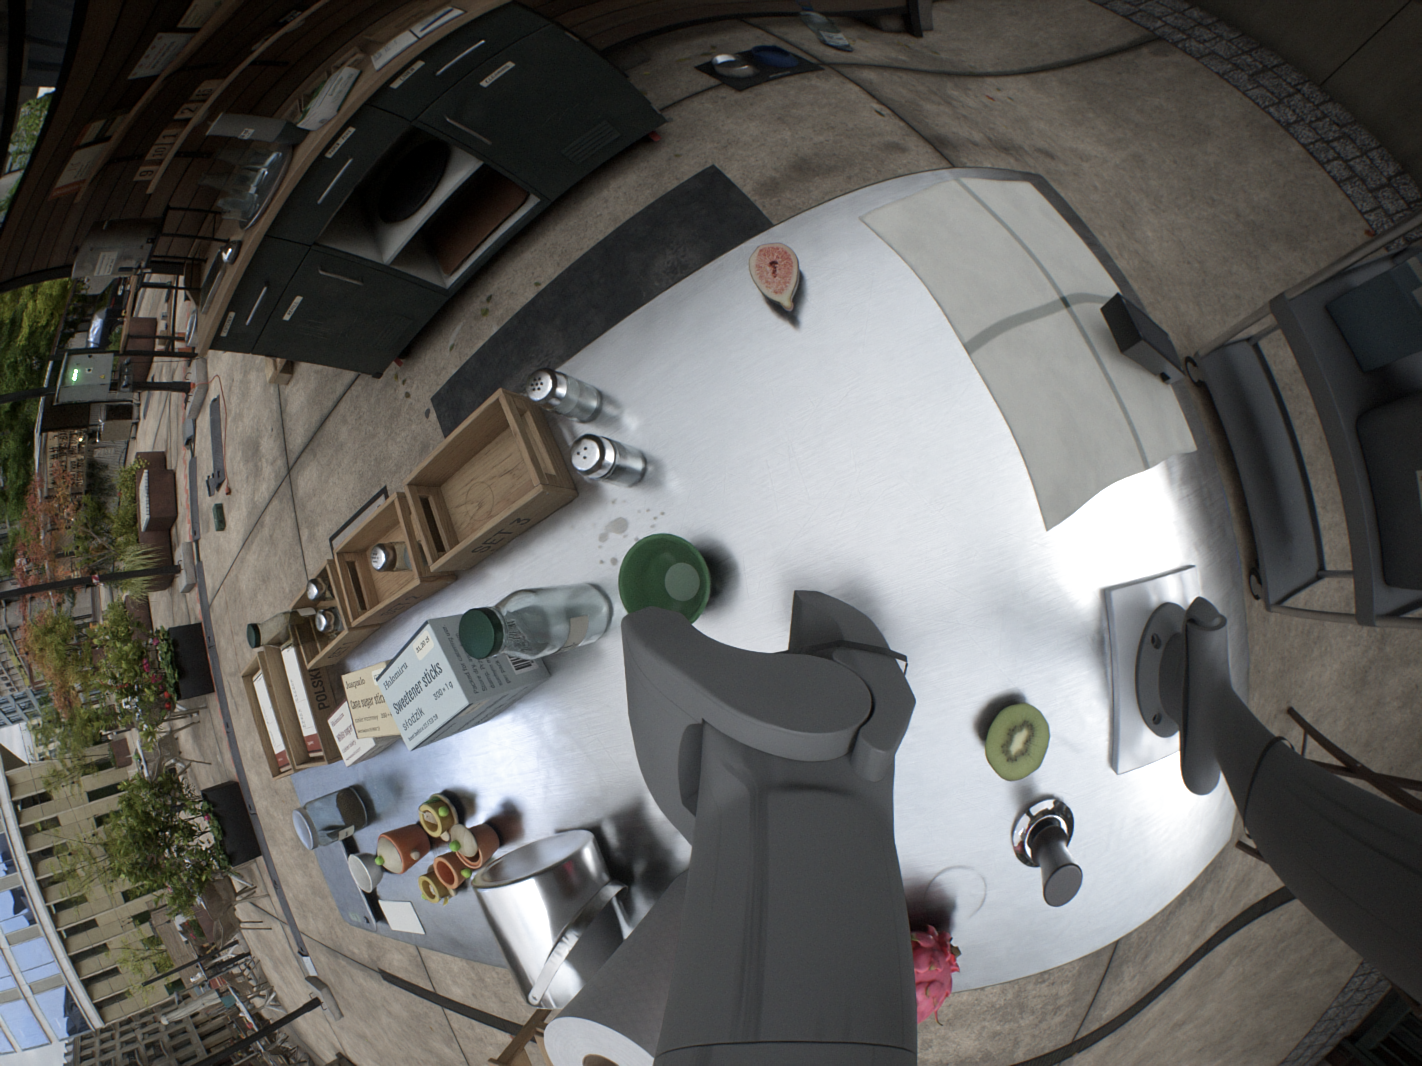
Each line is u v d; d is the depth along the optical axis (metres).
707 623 0.431
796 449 0.347
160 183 0.720
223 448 3.476
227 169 0.857
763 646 0.402
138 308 7.776
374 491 2.161
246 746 4.243
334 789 0.991
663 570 0.440
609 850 0.553
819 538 0.353
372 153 0.773
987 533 0.266
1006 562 0.260
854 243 0.258
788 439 0.349
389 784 0.832
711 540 0.412
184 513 4.596
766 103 0.697
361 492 2.230
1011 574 0.259
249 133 0.556
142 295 7.467
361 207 1.223
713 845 0.124
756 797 0.124
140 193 0.698
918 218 0.207
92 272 0.747
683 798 0.187
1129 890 0.176
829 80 0.463
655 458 0.427
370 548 0.719
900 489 0.303
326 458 2.393
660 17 0.447
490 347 1.579
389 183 1.136
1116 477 0.168
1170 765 0.149
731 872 0.110
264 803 4.252
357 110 0.600
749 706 0.137
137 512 4.822
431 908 0.843
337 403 2.257
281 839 4.158
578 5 0.405
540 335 1.443
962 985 0.307
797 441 0.345
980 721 0.293
